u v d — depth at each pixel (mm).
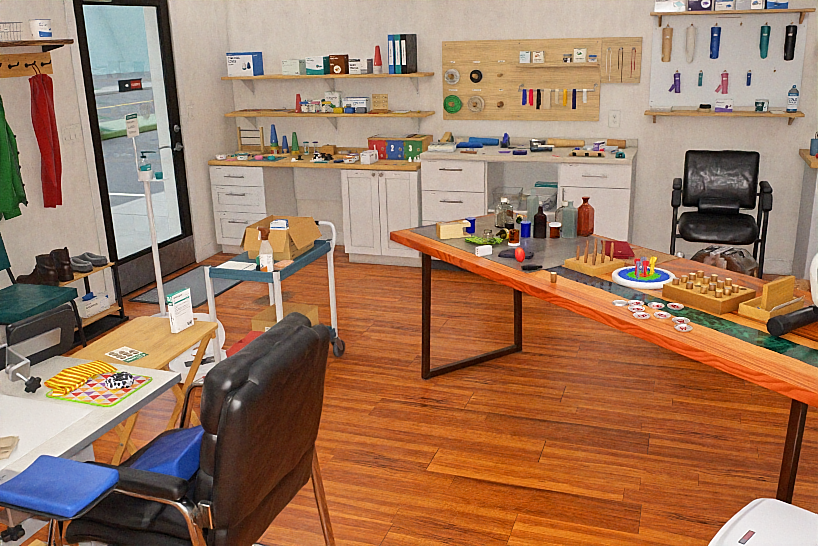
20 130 4506
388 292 5432
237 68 6302
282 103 6501
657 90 5469
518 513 2892
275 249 3823
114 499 2147
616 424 3521
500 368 4150
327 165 5921
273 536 2800
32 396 2280
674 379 3952
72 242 4974
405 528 2825
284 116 6231
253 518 2075
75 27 4832
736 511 2854
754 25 5142
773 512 2132
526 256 3418
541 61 5601
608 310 2778
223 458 1875
